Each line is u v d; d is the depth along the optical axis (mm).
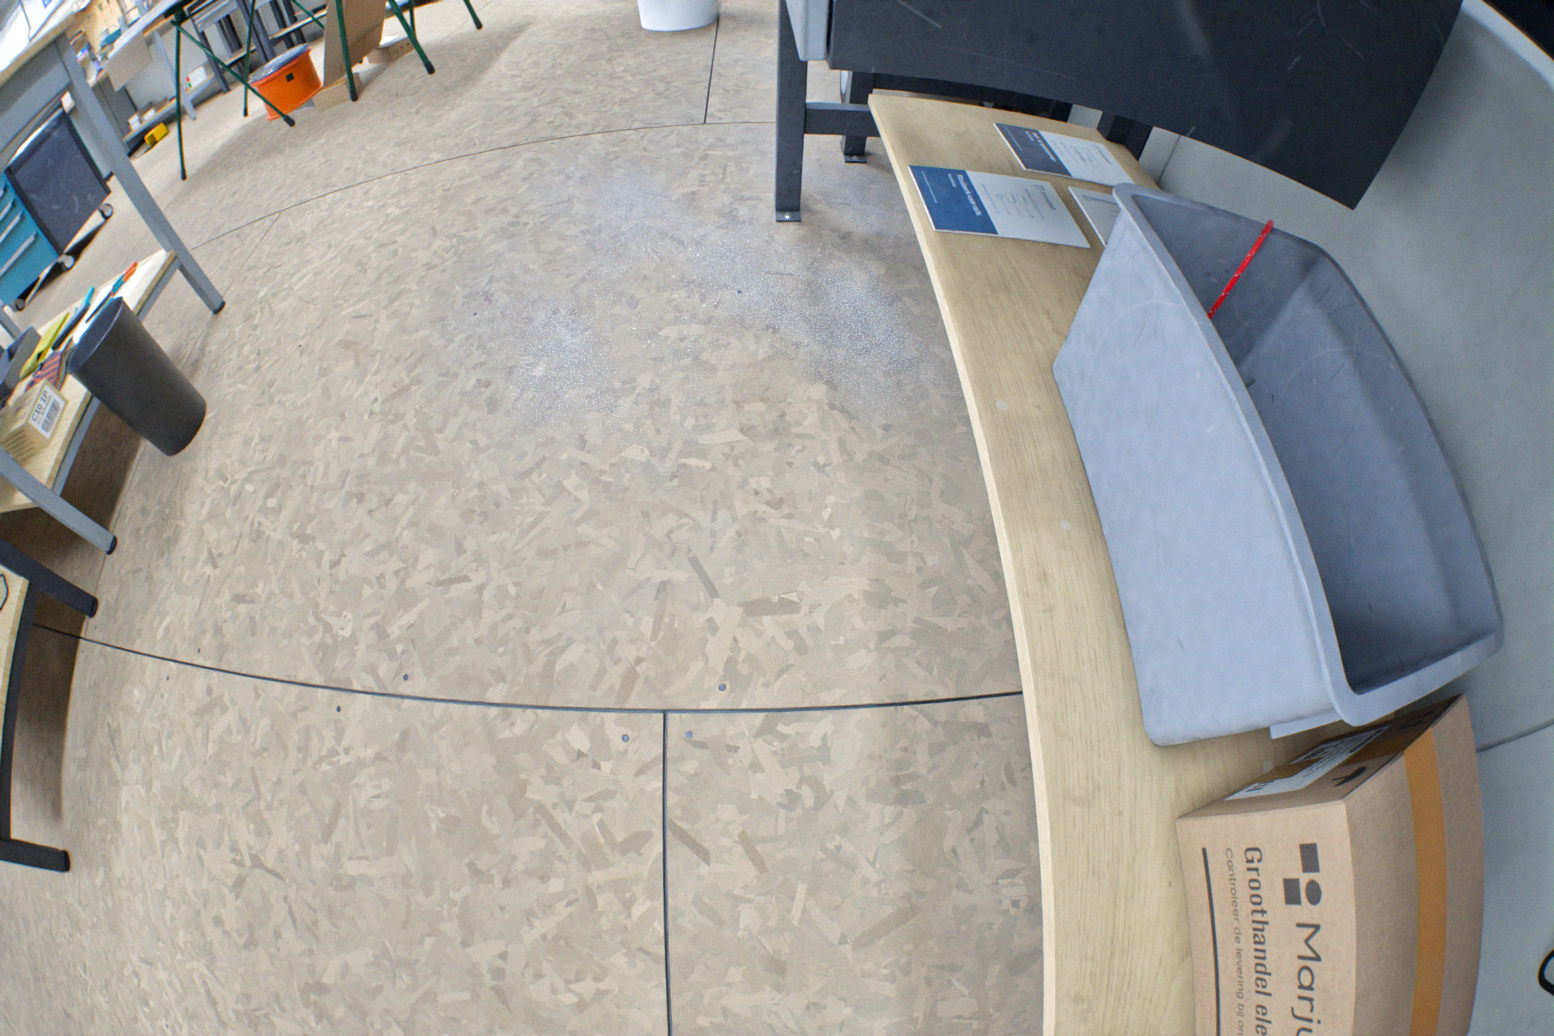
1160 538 351
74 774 459
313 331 866
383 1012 415
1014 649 624
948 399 778
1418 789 174
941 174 657
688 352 810
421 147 1174
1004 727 585
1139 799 342
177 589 632
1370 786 183
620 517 695
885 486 716
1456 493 234
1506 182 153
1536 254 145
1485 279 228
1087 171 696
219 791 507
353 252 971
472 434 750
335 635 618
